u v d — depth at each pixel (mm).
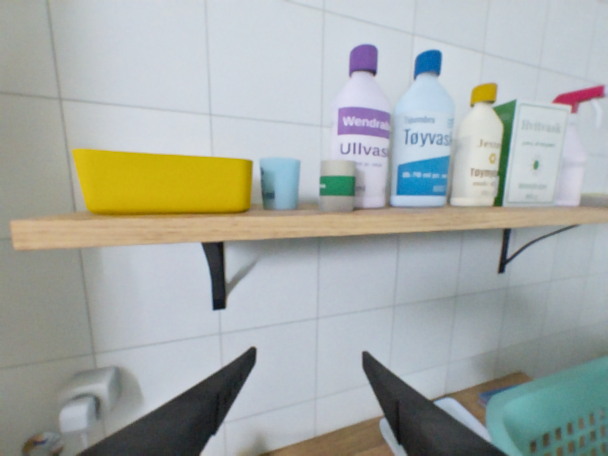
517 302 720
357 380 574
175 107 379
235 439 497
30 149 333
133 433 71
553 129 439
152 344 420
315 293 504
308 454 518
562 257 757
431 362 643
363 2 446
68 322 377
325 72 443
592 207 471
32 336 365
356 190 321
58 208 352
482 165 392
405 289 578
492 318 695
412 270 576
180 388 446
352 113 305
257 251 453
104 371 392
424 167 362
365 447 534
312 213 252
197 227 200
